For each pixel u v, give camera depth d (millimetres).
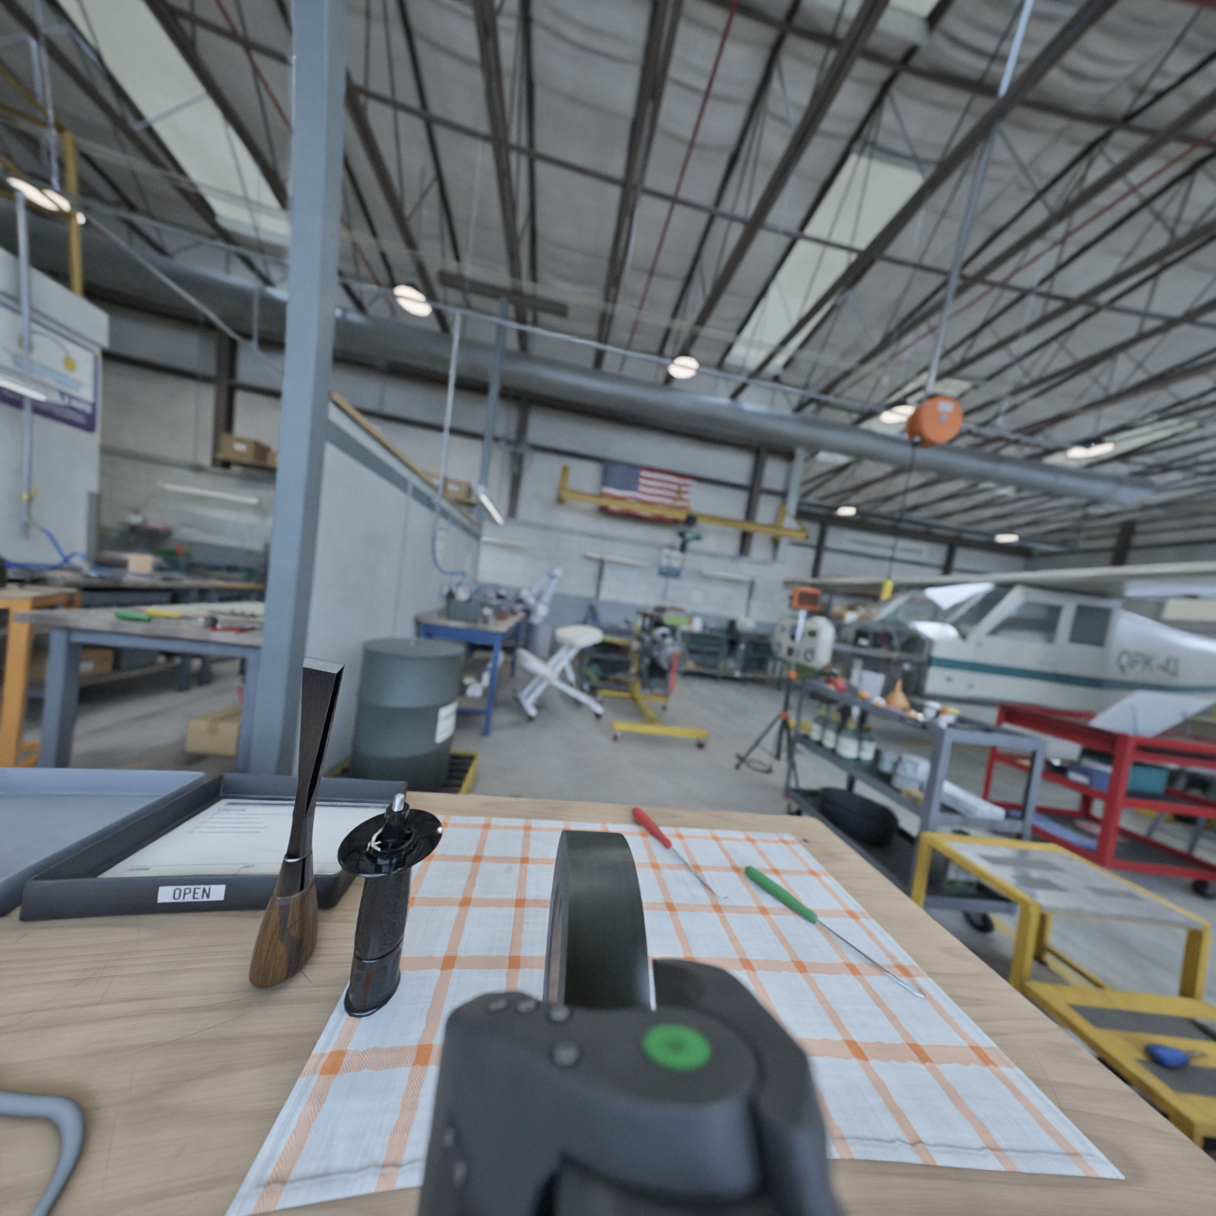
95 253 4332
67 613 1340
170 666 2768
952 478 7651
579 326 6058
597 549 6444
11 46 4201
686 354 4445
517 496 6205
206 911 331
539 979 307
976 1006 351
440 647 1798
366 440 1707
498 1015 119
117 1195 200
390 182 3387
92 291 5312
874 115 3650
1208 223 3089
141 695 2684
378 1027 264
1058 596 3641
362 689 1601
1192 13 3139
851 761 1923
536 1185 86
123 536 5537
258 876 334
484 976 304
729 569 6788
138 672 2570
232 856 384
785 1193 74
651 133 2779
